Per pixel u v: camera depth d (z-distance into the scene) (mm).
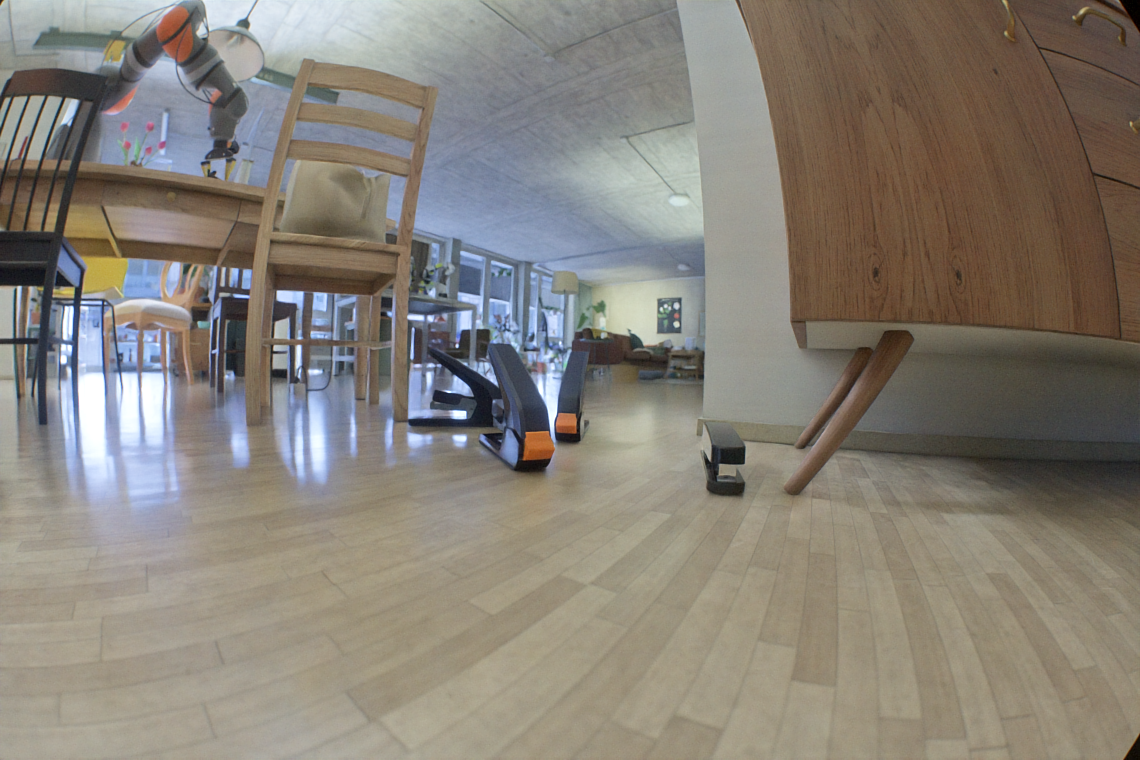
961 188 237
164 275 1707
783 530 311
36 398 585
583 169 5200
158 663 87
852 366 598
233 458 447
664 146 4396
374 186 965
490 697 134
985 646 96
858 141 302
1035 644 72
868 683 112
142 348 1307
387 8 2044
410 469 502
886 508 328
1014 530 196
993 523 226
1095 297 136
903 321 299
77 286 567
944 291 266
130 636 91
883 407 618
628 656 165
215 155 875
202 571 175
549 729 118
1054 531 159
